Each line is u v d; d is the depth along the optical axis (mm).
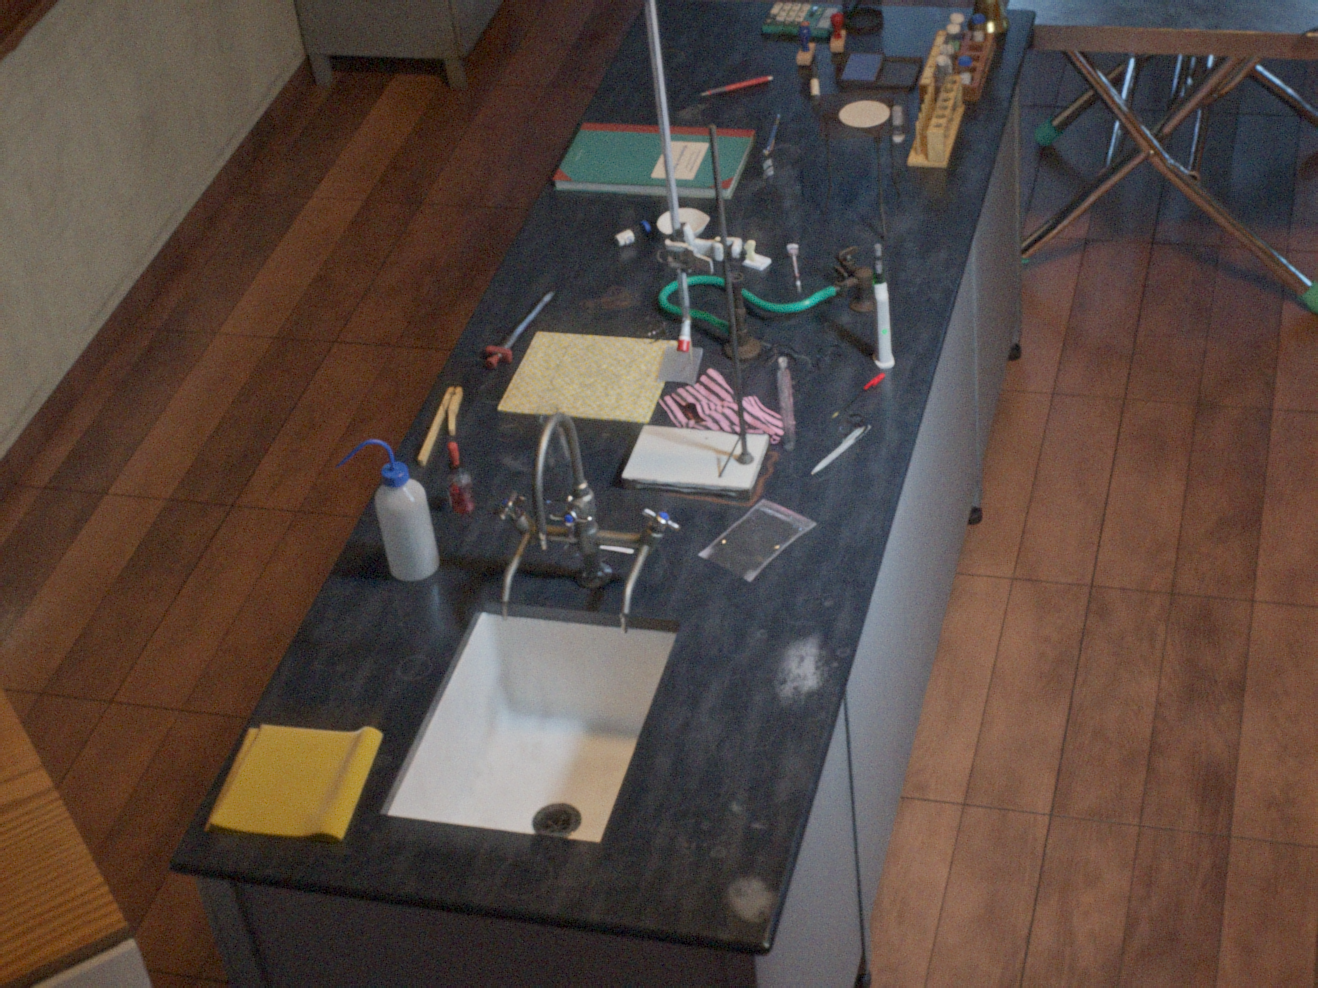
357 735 3118
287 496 4905
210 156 5800
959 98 4251
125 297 5436
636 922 2828
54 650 4592
